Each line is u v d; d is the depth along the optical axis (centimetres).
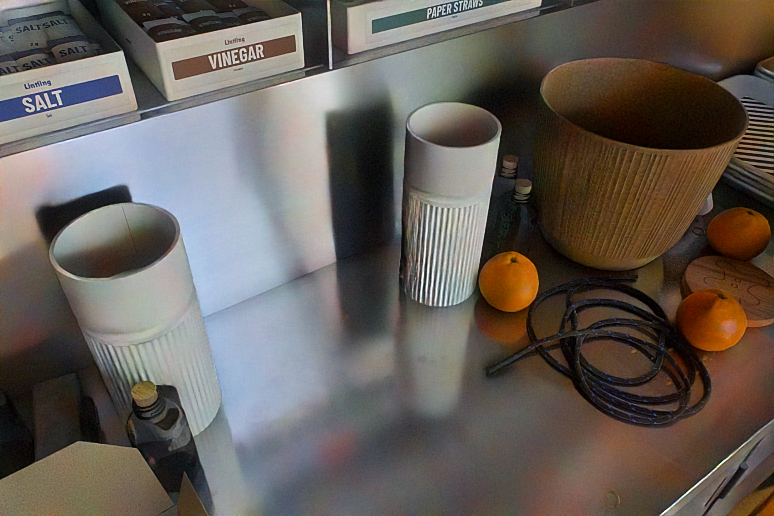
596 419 51.5
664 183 54.6
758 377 55.2
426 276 58.7
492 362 55.8
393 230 68.2
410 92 58.3
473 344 57.4
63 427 44.0
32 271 46.7
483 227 57.1
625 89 68.1
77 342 52.6
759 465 74.3
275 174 54.6
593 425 51.1
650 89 67.2
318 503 45.5
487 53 61.2
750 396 53.6
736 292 62.1
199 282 56.6
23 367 50.9
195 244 53.9
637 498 46.3
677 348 57.5
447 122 56.2
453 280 58.9
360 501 45.7
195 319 44.5
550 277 64.5
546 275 64.7
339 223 62.7
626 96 68.5
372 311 60.3
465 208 53.4
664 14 74.6
